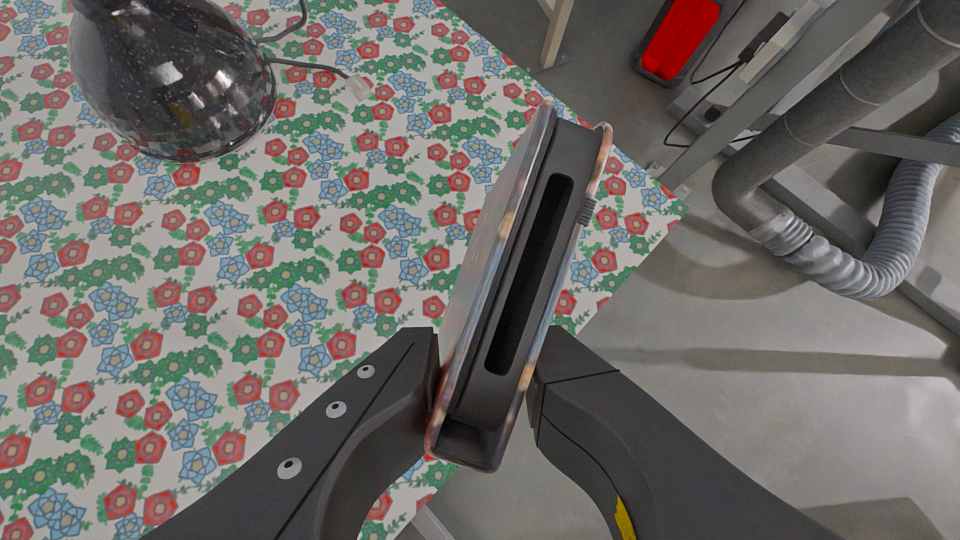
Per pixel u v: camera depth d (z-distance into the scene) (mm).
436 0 353
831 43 667
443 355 112
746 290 1155
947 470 1041
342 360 257
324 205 288
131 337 253
